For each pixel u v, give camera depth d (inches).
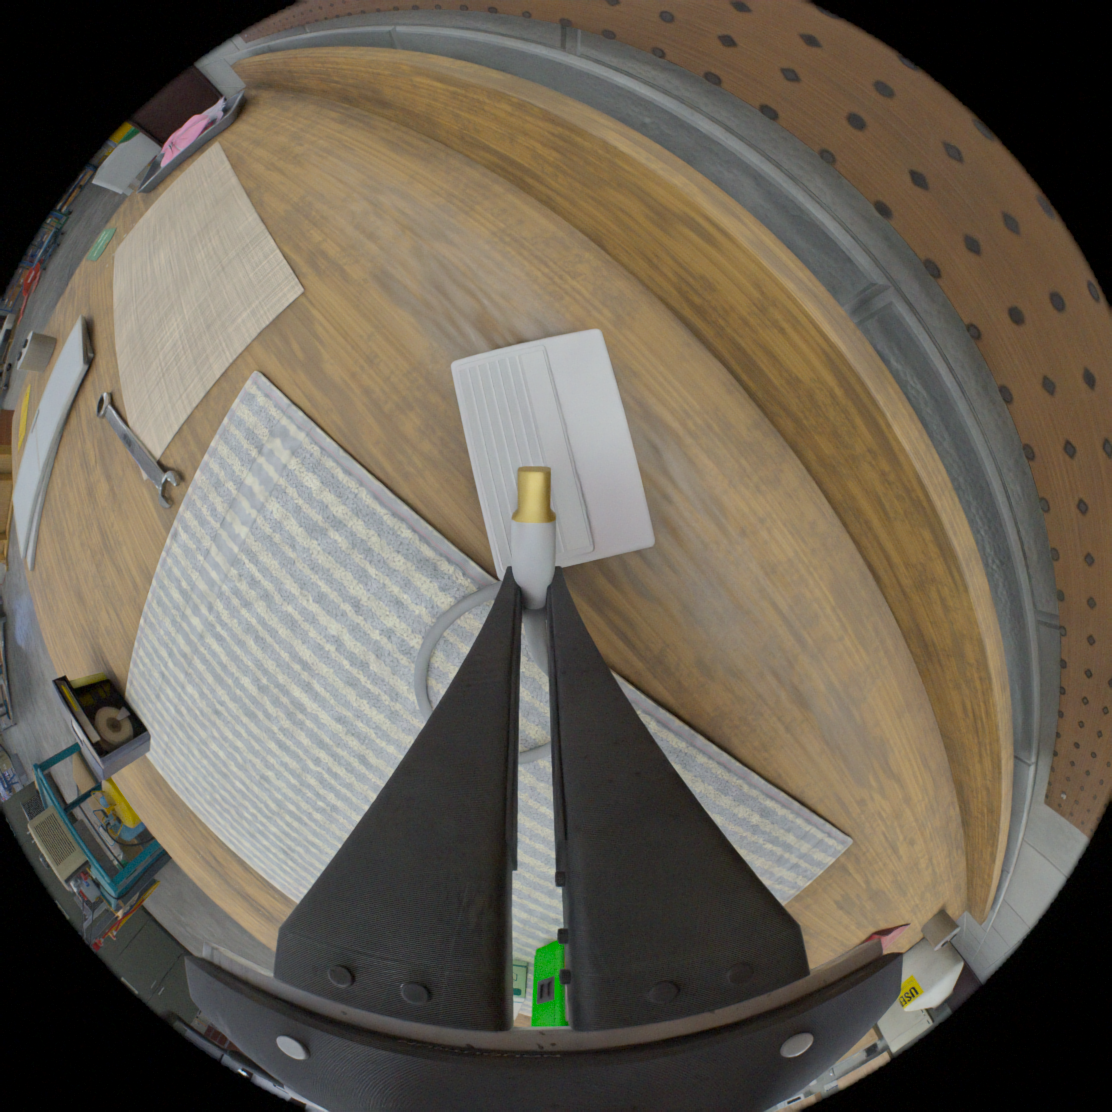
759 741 10.22
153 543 9.85
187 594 9.80
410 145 8.80
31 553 9.51
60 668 10.41
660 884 2.27
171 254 8.83
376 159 8.84
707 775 10.10
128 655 10.19
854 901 11.03
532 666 9.87
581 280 9.30
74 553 9.90
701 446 9.62
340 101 8.19
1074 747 2.81
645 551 9.82
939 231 2.44
